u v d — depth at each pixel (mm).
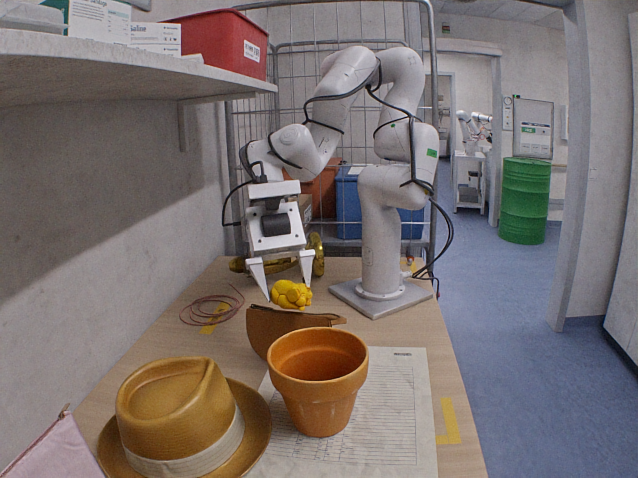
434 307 916
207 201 1252
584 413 1483
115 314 746
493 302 2712
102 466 431
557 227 4450
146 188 872
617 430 1306
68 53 264
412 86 852
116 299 752
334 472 473
